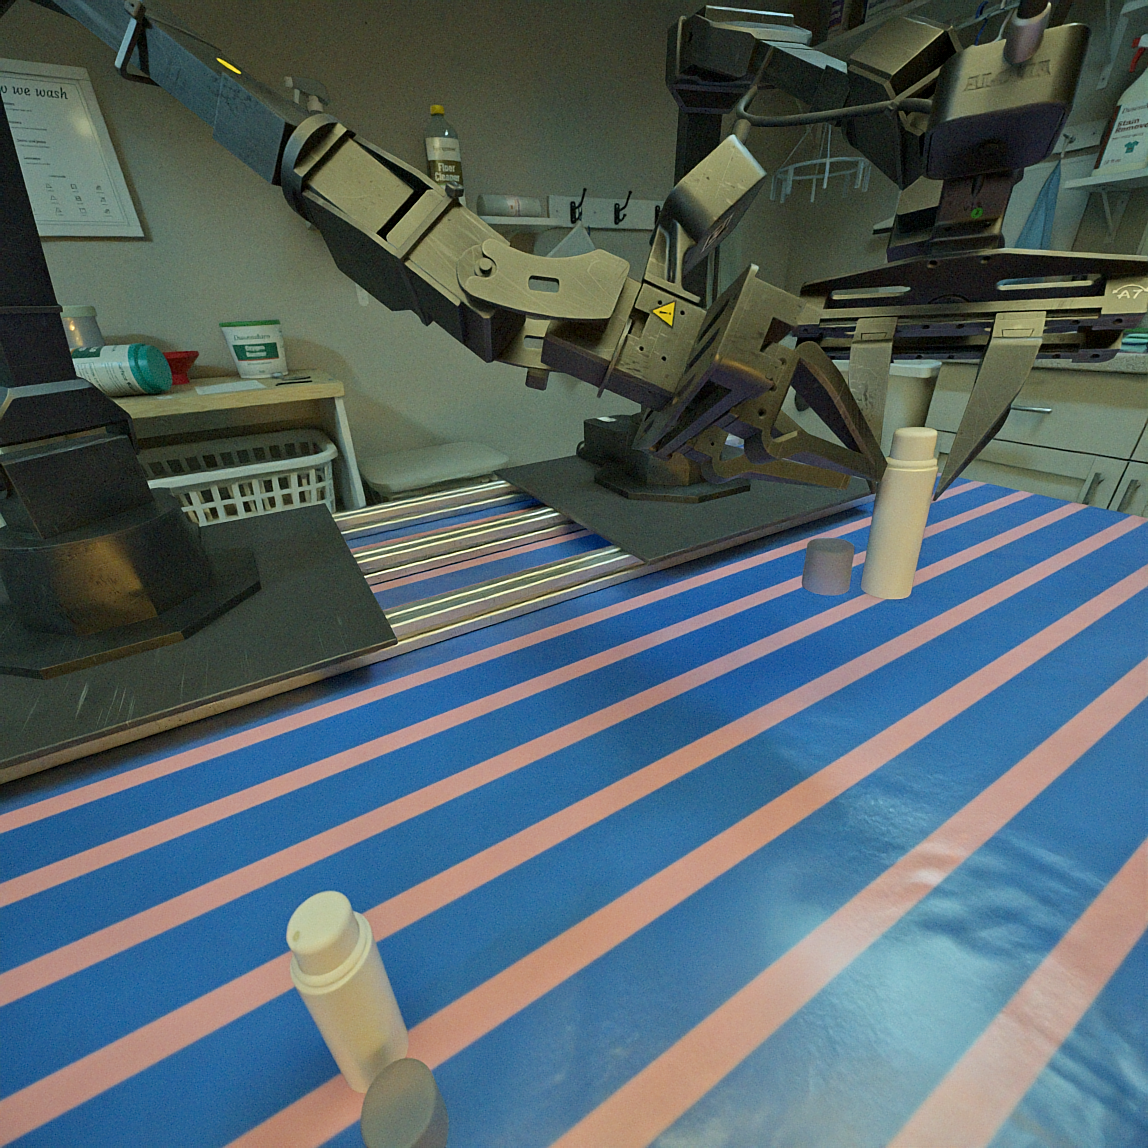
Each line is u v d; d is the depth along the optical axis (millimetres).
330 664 384
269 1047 210
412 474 1540
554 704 383
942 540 601
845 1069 197
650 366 255
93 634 409
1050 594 488
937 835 279
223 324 1371
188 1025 218
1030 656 409
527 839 287
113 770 344
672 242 261
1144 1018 207
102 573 400
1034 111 201
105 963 241
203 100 240
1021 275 261
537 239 1843
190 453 1541
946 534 615
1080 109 1532
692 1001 218
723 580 538
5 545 385
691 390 216
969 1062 197
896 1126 183
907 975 223
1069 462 1293
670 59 495
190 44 242
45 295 360
